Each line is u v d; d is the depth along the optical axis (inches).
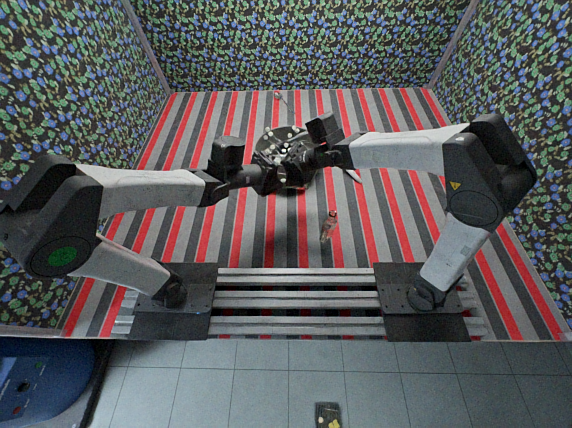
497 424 42.92
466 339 20.91
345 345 50.34
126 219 30.78
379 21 36.19
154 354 50.33
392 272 24.32
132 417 44.79
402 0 33.96
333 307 23.15
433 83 43.85
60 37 24.68
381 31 37.33
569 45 22.58
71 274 11.58
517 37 27.78
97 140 29.41
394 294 22.77
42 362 35.79
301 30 37.31
